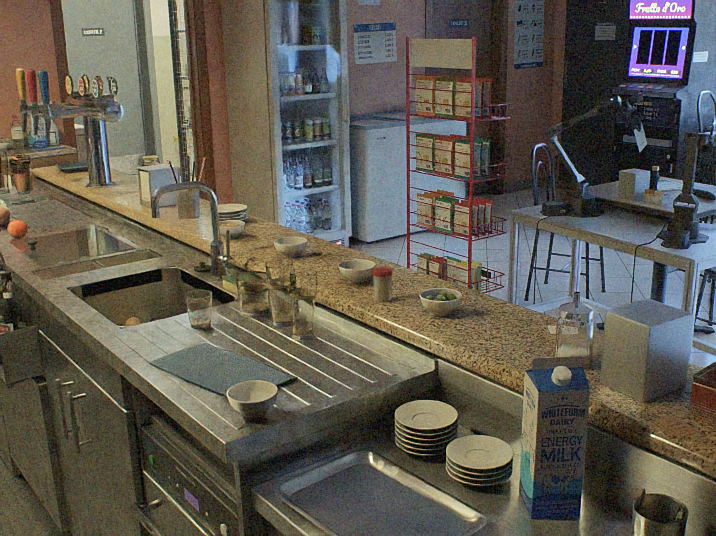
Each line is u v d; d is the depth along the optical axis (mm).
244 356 1680
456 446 1432
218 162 5726
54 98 4935
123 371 1703
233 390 1458
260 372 1606
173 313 2388
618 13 6784
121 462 1854
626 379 1352
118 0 8369
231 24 5365
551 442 1254
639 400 1335
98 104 3022
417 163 4322
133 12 8489
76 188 3269
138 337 1818
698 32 6016
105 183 3231
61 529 2432
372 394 1531
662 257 3255
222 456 1368
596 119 7179
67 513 2415
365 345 1744
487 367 1510
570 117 7403
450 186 6256
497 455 1409
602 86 7060
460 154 4043
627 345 1338
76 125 6346
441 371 1616
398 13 6398
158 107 8626
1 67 4705
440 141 4162
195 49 5436
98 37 8331
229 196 5841
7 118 4792
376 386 1552
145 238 2672
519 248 4028
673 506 1175
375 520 1294
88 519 2219
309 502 1347
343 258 2184
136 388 1748
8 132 4813
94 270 2329
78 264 2412
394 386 1562
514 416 1473
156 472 1744
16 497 2807
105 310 2262
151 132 8726
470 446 1440
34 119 3042
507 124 7442
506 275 5184
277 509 1335
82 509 2251
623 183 3835
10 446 2837
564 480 1276
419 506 1330
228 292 2114
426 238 6104
